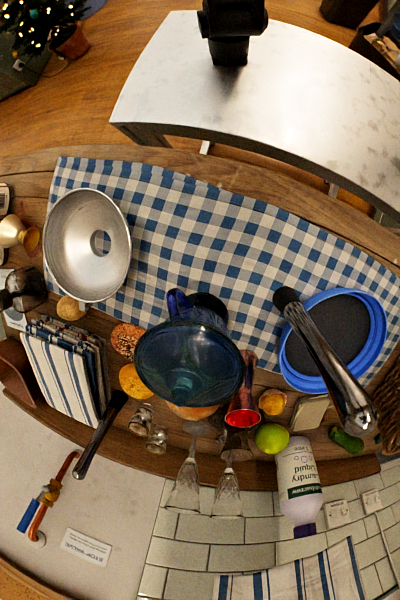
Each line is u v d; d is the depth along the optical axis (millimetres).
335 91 165
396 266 228
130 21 427
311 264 239
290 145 218
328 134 202
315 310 257
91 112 836
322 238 225
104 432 274
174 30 131
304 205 216
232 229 233
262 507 302
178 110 211
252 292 260
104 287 242
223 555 171
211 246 244
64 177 219
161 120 218
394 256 220
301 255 236
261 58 158
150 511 260
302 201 215
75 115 836
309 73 158
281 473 306
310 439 382
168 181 218
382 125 170
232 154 927
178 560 148
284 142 217
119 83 749
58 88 702
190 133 249
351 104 169
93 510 212
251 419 221
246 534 228
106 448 360
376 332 249
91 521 183
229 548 190
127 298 280
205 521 257
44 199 235
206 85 191
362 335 265
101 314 298
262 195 218
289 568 69
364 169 212
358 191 249
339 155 212
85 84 724
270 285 255
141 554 147
